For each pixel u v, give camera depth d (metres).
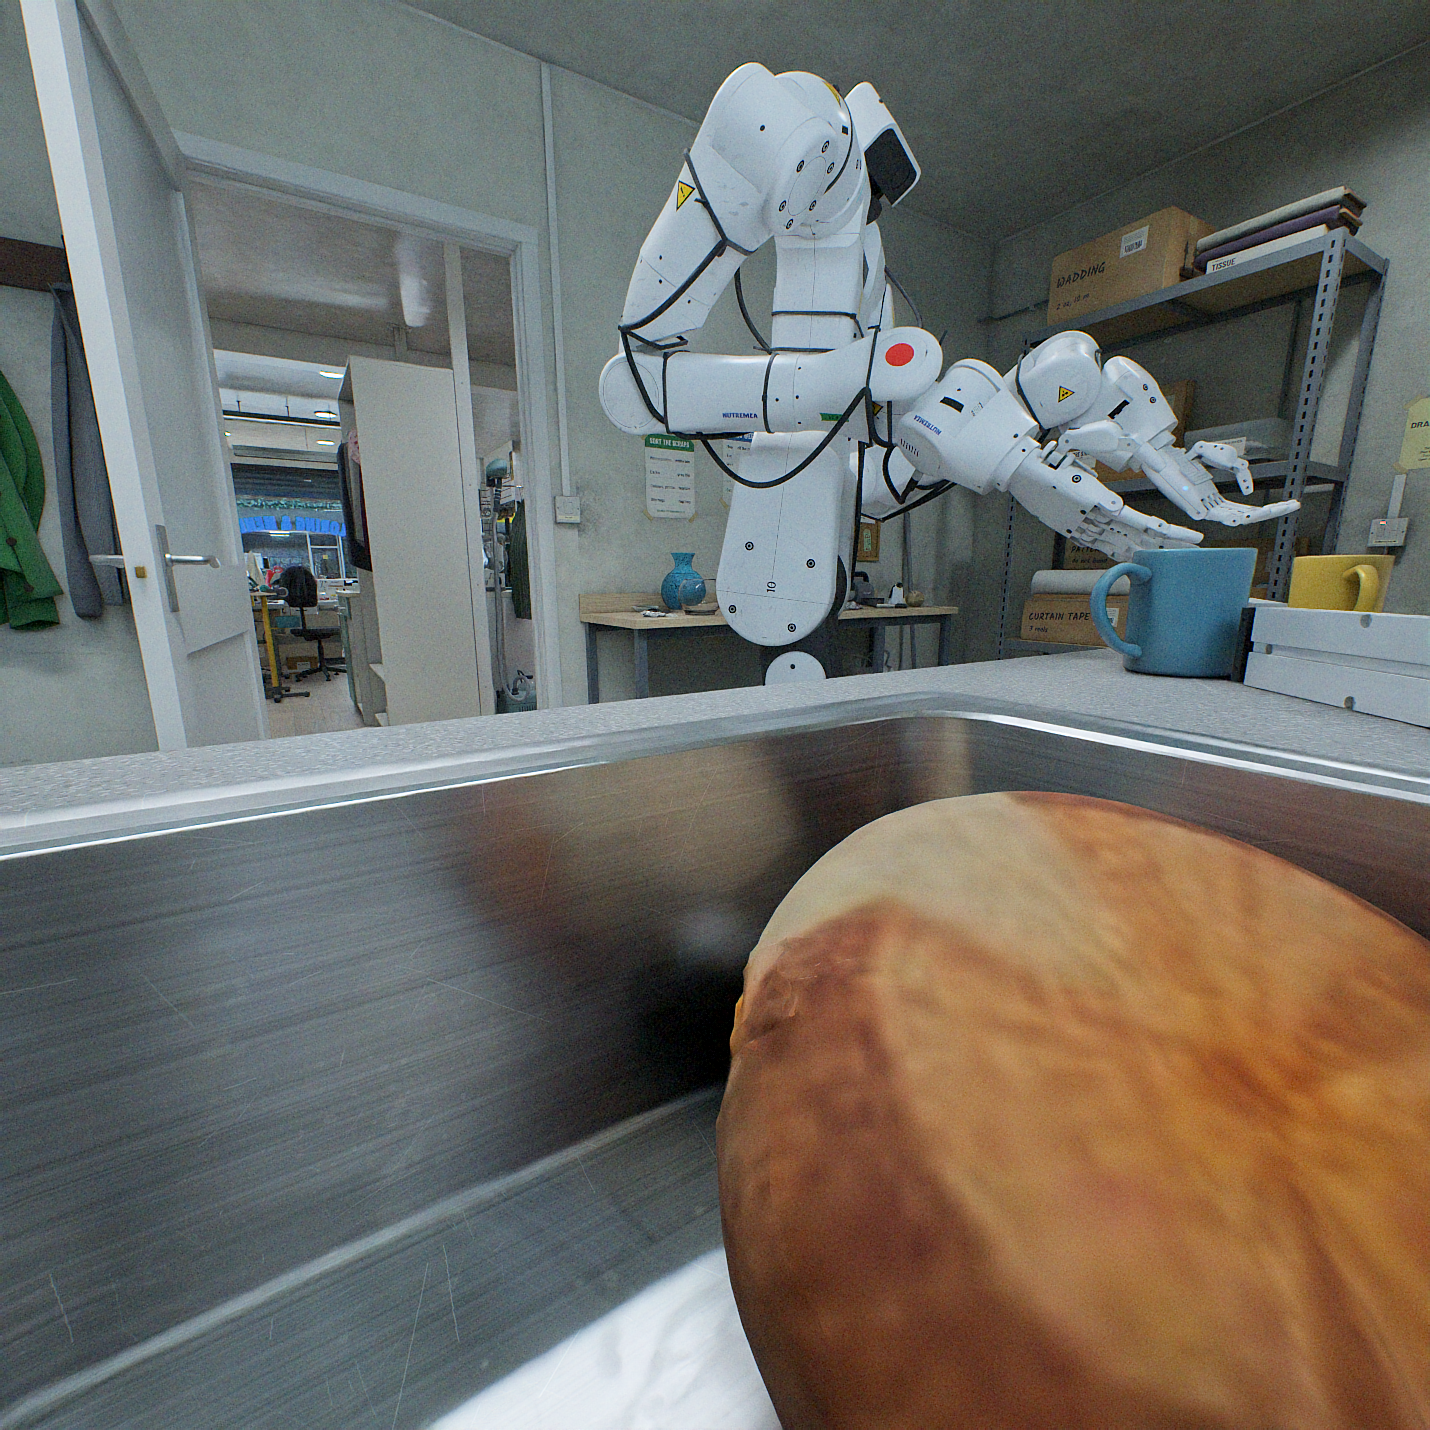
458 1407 0.204
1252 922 0.195
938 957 0.173
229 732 1.568
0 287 1.564
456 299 3.573
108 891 0.203
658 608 2.598
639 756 0.294
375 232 3.646
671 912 0.311
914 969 0.169
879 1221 0.127
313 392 6.767
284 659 7.831
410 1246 0.253
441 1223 0.262
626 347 0.746
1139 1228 0.125
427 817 0.249
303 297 4.484
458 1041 0.264
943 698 0.416
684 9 1.886
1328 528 2.296
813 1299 0.124
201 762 0.287
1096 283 2.491
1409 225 2.082
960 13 1.903
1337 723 0.353
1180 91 2.214
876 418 0.739
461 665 3.917
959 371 0.681
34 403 1.626
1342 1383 0.109
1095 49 2.035
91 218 1.015
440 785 0.252
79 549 1.655
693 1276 0.242
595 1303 0.233
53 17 0.960
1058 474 0.637
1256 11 1.901
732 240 0.675
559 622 2.417
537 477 2.276
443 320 4.894
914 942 0.177
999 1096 0.144
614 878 0.293
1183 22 1.937
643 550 2.542
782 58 2.065
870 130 0.756
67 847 0.197
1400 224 2.098
